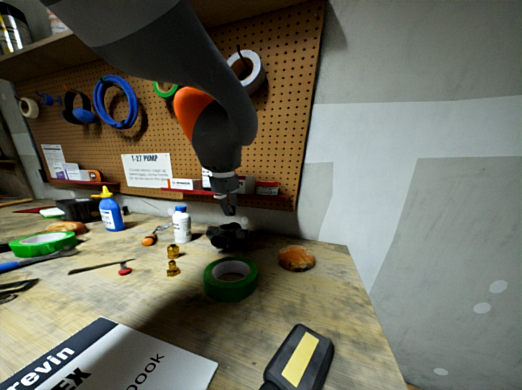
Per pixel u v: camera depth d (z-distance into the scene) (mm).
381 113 447
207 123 292
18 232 573
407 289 561
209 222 759
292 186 562
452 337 559
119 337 226
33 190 1221
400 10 383
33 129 954
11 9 663
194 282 352
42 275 354
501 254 453
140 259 433
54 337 227
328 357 200
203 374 188
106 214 588
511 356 518
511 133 382
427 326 575
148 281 349
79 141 853
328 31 434
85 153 866
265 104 514
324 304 306
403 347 628
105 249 478
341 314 285
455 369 588
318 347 208
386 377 197
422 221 490
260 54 479
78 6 141
